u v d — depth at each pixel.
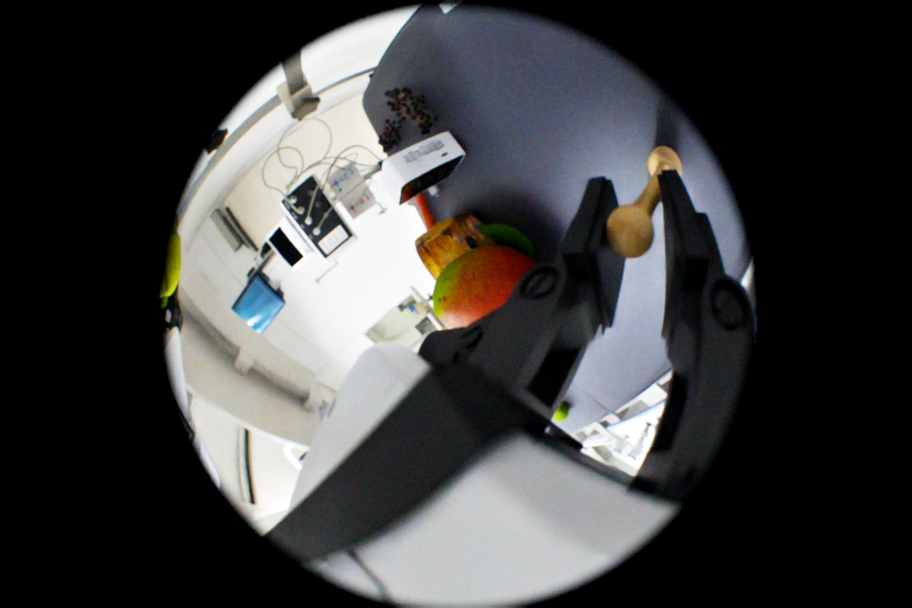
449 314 0.194
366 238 1.994
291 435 0.282
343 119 1.171
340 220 0.624
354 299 2.253
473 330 0.050
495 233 0.216
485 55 0.071
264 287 0.547
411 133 0.232
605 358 0.222
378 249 2.139
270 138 0.806
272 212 1.242
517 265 0.183
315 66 0.354
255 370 0.278
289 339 1.918
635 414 0.306
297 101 0.125
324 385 2.525
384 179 0.195
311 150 1.179
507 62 0.069
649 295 0.118
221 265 1.029
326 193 0.547
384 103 0.206
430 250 0.254
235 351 0.235
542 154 0.123
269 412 0.265
